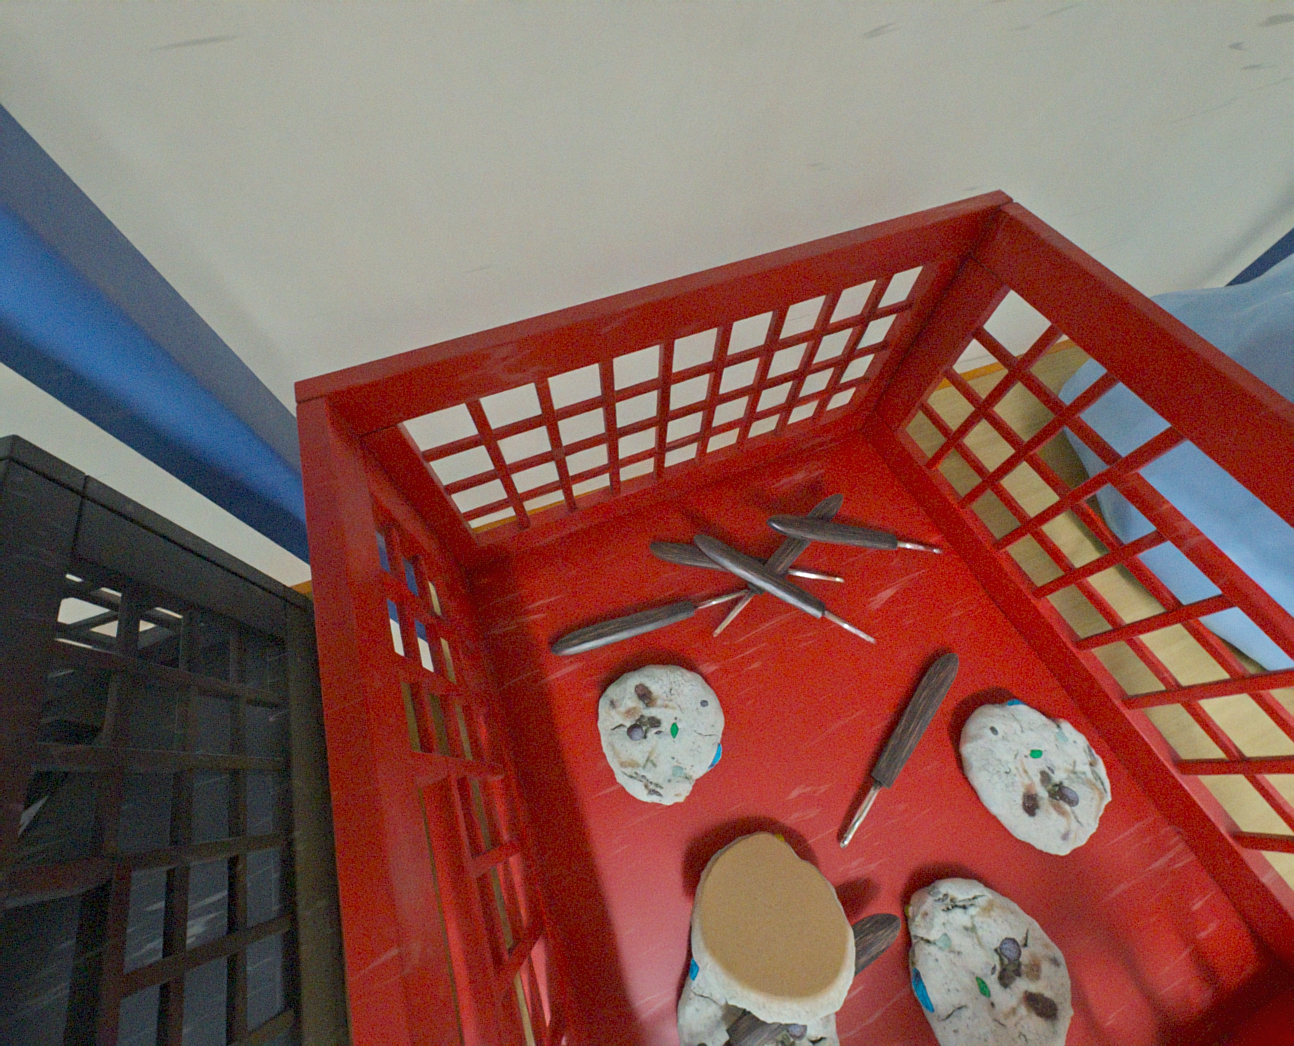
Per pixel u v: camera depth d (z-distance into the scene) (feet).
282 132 0.570
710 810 0.936
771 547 1.203
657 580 1.160
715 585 1.155
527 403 1.074
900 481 1.296
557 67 0.611
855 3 0.669
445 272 0.772
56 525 0.613
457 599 1.042
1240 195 1.406
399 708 0.518
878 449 1.331
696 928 0.763
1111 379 0.782
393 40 0.540
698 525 1.231
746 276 0.753
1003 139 0.945
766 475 1.304
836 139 0.823
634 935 0.847
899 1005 0.804
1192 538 0.753
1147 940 0.845
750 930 0.754
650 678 0.998
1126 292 0.733
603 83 0.642
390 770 0.452
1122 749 0.963
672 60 0.648
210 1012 0.799
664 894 0.874
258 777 0.961
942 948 0.797
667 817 0.930
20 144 0.436
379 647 0.523
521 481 1.304
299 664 1.015
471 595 1.100
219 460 0.680
